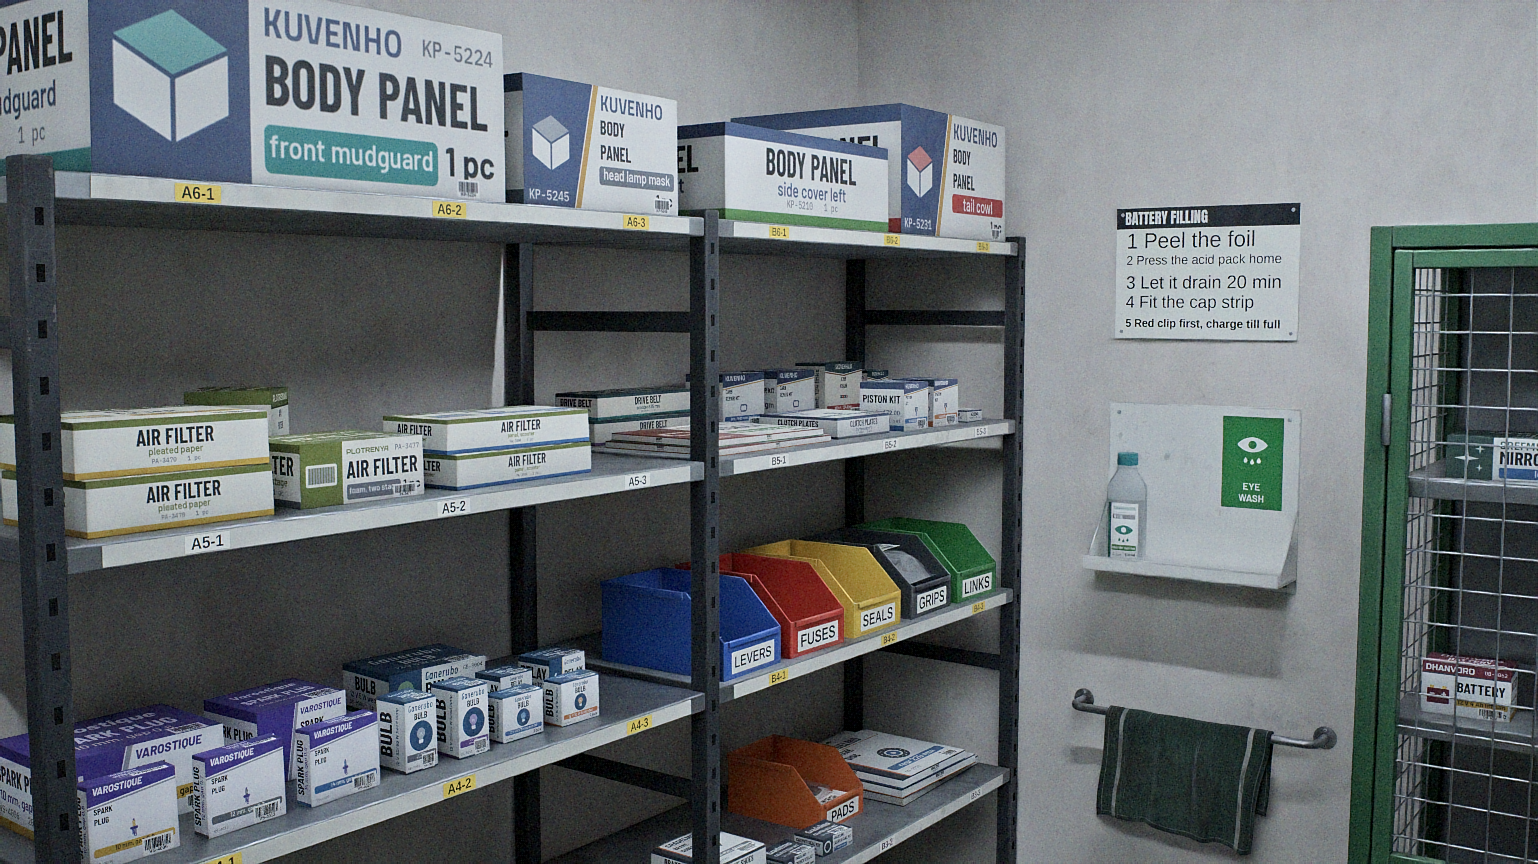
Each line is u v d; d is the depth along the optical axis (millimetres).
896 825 2568
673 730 2663
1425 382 2435
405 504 1632
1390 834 2031
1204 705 2697
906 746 2854
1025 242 2829
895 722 3100
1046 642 2881
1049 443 2851
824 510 3029
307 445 1569
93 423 1371
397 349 2113
